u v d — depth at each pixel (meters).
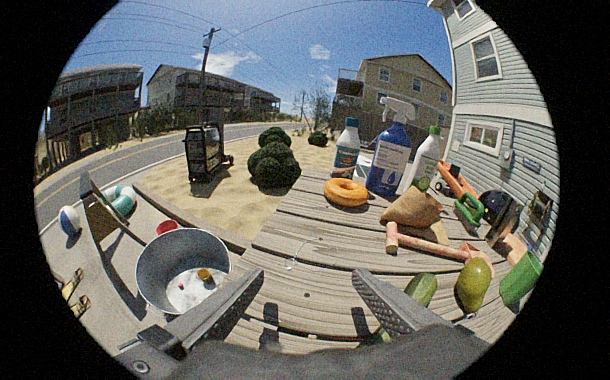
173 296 0.490
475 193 1.614
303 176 0.425
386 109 0.293
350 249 0.188
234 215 1.370
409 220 0.207
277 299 0.115
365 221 0.252
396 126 0.294
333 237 0.211
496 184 1.102
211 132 1.852
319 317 0.098
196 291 0.589
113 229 0.379
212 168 2.017
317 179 0.414
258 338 0.071
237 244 0.947
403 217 0.212
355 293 0.123
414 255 0.168
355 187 0.317
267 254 0.171
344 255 0.178
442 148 3.628
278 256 0.181
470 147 1.961
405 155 0.300
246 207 1.521
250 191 1.845
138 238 0.567
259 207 1.552
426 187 0.336
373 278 0.077
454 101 2.272
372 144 6.067
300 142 5.837
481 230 0.190
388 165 0.325
